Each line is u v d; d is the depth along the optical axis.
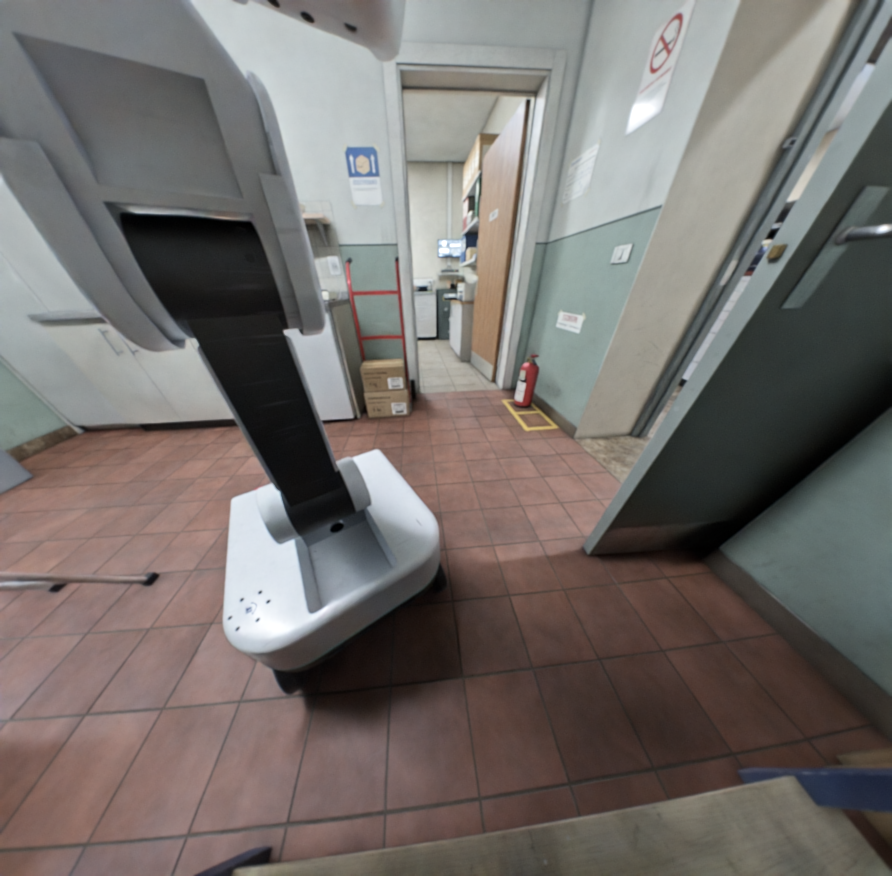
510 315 2.142
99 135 0.200
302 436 0.401
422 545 0.608
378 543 0.785
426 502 1.207
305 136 1.406
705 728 0.565
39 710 0.600
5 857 0.426
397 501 0.736
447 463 1.472
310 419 0.397
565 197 1.565
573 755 0.538
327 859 0.368
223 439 1.759
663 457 0.642
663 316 1.236
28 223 1.340
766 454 0.657
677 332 1.293
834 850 0.357
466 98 2.501
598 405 1.532
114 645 0.721
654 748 0.542
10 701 0.612
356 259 1.777
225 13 1.139
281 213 0.259
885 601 0.539
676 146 0.902
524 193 1.726
